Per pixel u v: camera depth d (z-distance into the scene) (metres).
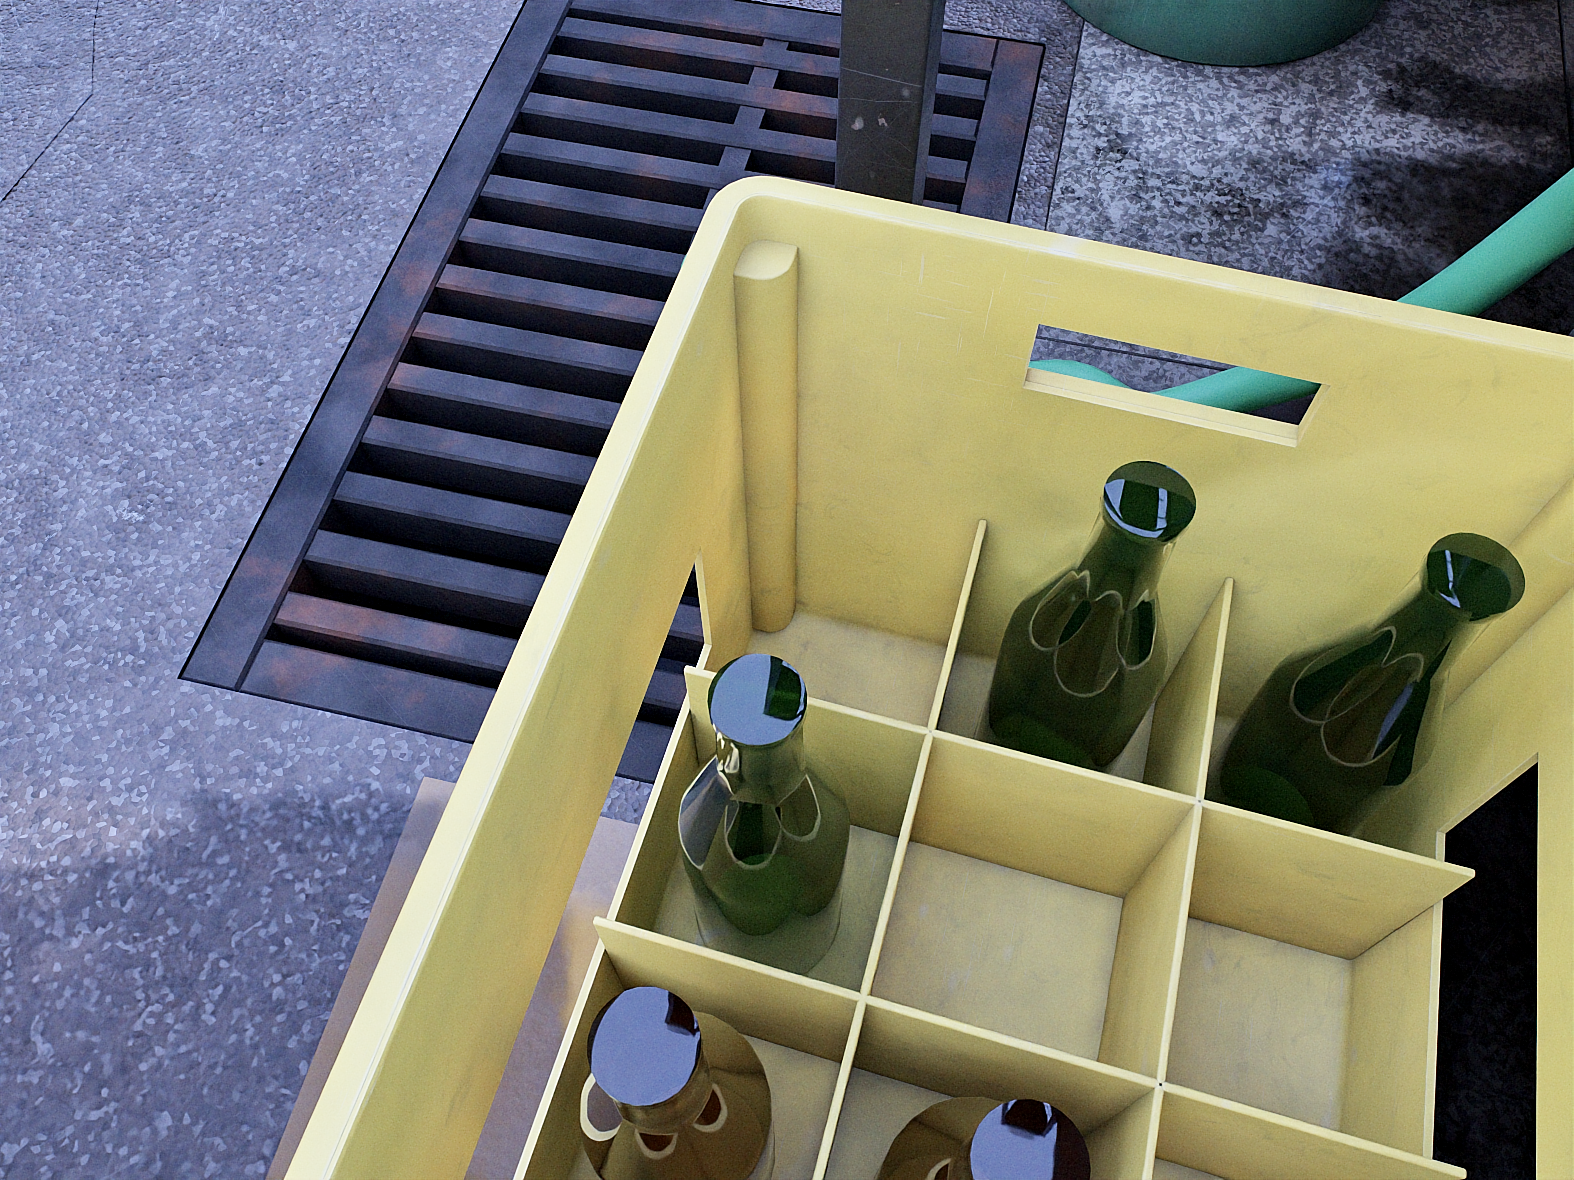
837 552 0.567
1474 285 0.517
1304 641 0.524
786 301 0.423
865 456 0.501
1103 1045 0.515
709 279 0.386
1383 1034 0.488
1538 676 0.432
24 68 0.836
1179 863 0.456
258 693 0.618
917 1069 0.489
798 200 0.401
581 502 0.347
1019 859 0.548
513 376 0.740
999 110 0.812
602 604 0.356
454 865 0.298
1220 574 0.501
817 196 0.401
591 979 0.460
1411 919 0.487
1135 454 0.455
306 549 0.660
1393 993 0.488
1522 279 0.508
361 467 0.701
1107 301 0.398
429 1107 0.315
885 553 0.557
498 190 0.782
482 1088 0.356
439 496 0.673
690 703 0.506
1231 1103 0.407
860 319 0.436
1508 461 0.408
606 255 0.755
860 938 0.547
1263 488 0.451
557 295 0.740
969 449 0.479
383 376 0.712
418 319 0.734
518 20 0.858
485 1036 0.347
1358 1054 0.508
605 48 0.854
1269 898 0.508
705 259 0.389
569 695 0.346
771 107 0.818
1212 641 0.497
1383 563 0.468
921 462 0.495
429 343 0.731
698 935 0.548
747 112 0.818
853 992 0.425
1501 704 0.456
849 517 0.541
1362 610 0.495
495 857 0.318
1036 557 0.527
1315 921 0.515
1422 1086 0.444
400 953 0.288
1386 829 0.538
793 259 0.413
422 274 0.748
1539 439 0.396
